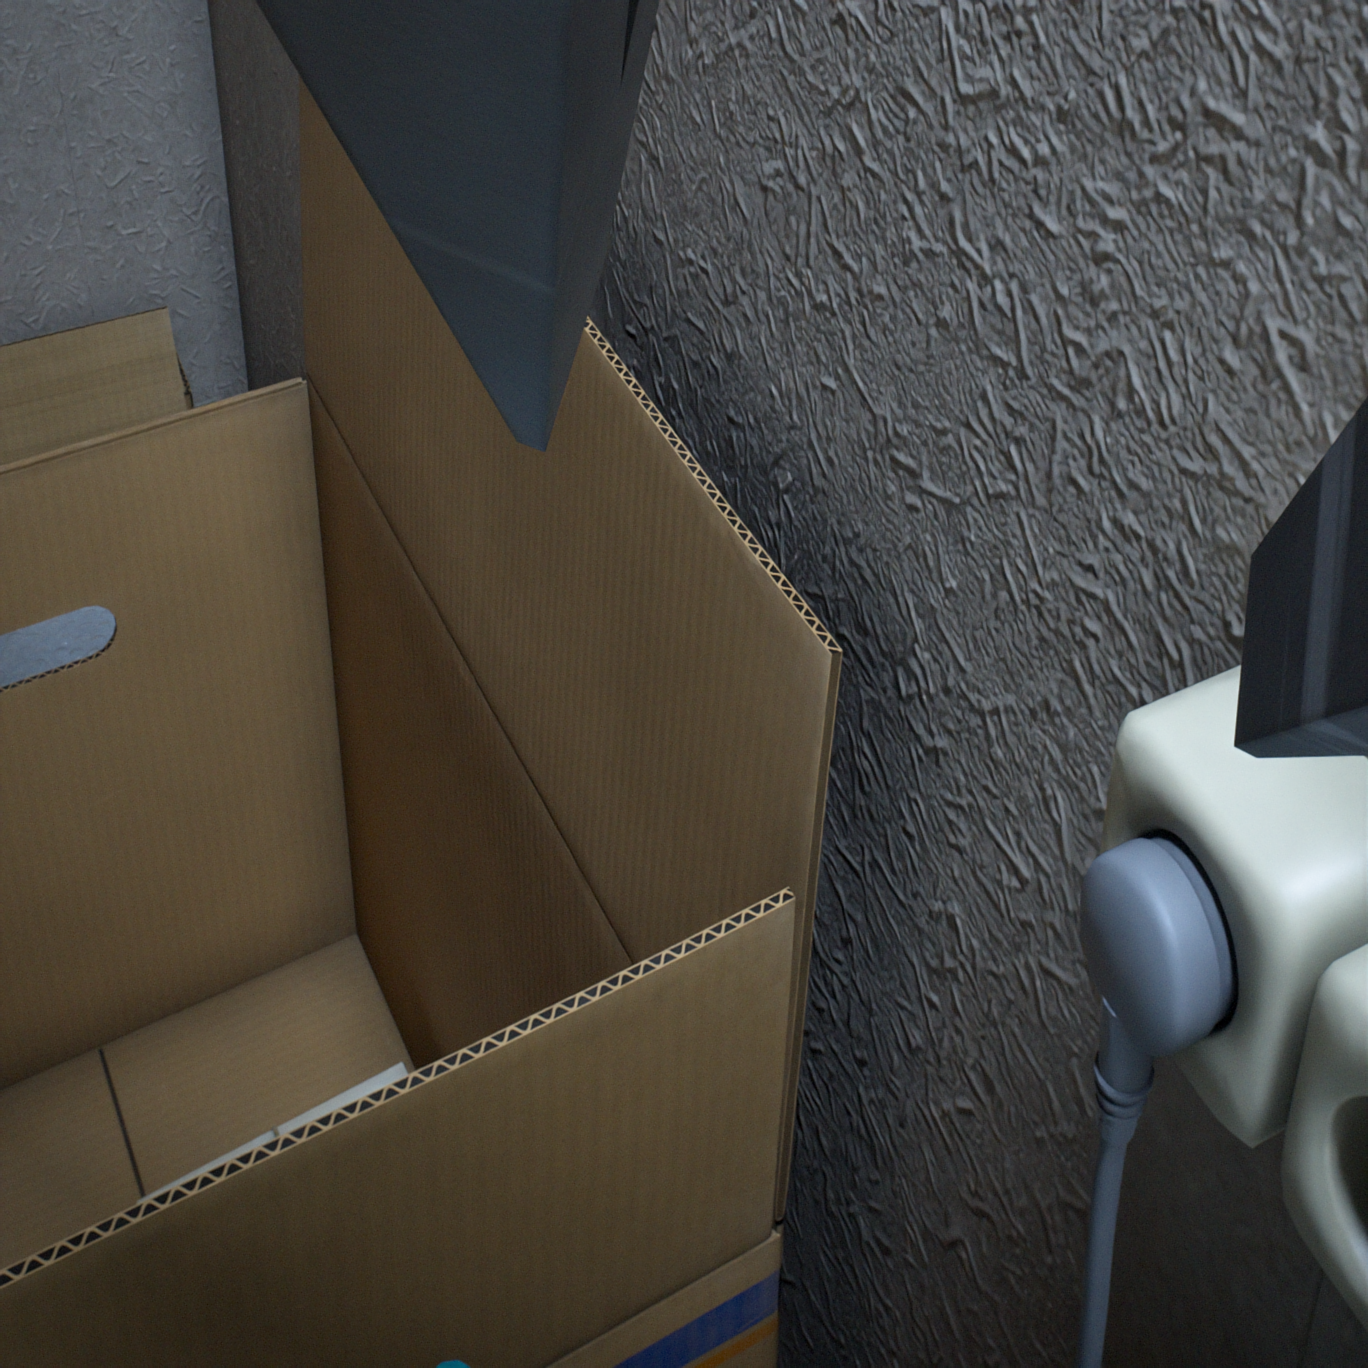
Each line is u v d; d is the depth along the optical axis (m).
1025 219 0.527
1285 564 0.106
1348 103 0.406
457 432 0.901
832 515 0.672
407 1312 0.619
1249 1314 0.524
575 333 0.098
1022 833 0.590
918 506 0.613
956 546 0.595
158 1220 0.534
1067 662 0.549
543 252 0.080
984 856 0.615
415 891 1.125
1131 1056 0.444
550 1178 0.626
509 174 0.075
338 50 0.071
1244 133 0.438
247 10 1.425
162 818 1.182
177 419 1.080
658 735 0.749
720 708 0.695
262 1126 1.188
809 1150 0.803
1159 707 0.451
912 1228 0.721
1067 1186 0.605
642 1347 0.705
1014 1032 0.619
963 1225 0.680
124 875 1.184
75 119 1.551
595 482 0.766
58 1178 1.155
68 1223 1.133
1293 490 0.445
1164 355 0.481
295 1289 0.582
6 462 1.476
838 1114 0.767
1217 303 0.458
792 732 0.649
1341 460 0.104
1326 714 0.097
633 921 0.799
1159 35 0.459
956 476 0.587
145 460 1.079
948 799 0.631
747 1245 0.715
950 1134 0.676
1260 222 0.439
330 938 1.293
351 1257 0.589
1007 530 0.566
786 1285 0.860
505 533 0.866
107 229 1.601
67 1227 1.131
